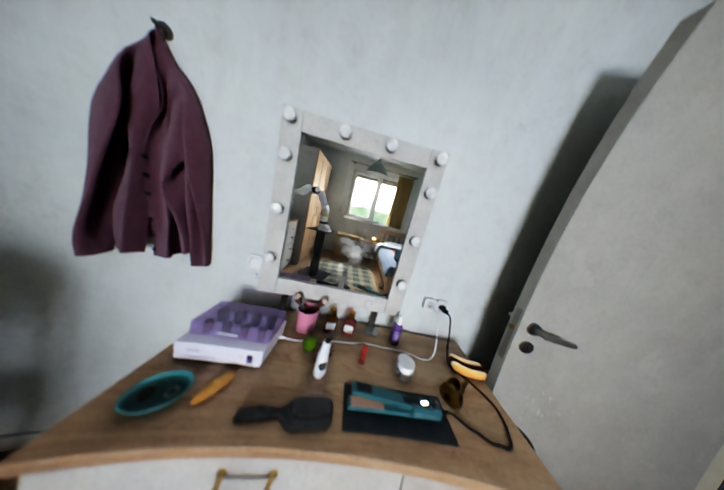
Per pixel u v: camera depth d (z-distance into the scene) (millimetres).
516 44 698
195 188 674
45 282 787
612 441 856
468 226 823
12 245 757
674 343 774
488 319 924
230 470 433
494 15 679
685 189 650
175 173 672
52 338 831
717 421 853
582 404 814
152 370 514
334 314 750
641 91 595
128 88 644
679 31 580
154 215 687
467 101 723
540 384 783
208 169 700
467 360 759
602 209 644
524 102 735
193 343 535
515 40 696
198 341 542
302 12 649
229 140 710
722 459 936
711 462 939
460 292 888
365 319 893
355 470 455
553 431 833
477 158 766
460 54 693
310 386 543
